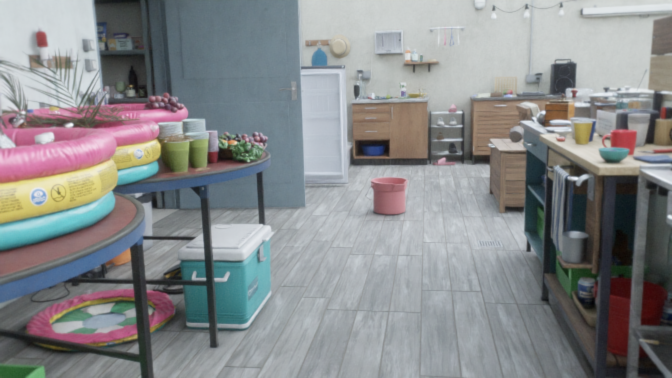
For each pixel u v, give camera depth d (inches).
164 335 103.69
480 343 97.40
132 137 82.24
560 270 107.98
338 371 89.38
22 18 124.99
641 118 88.96
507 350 94.75
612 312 79.53
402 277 129.82
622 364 78.95
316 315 110.38
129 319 109.46
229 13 190.40
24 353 98.55
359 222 179.31
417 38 295.34
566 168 91.34
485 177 250.41
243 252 101.61
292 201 200.75
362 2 296.05
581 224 114.75
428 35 294.32
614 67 284.74
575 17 283.23
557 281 109.06
